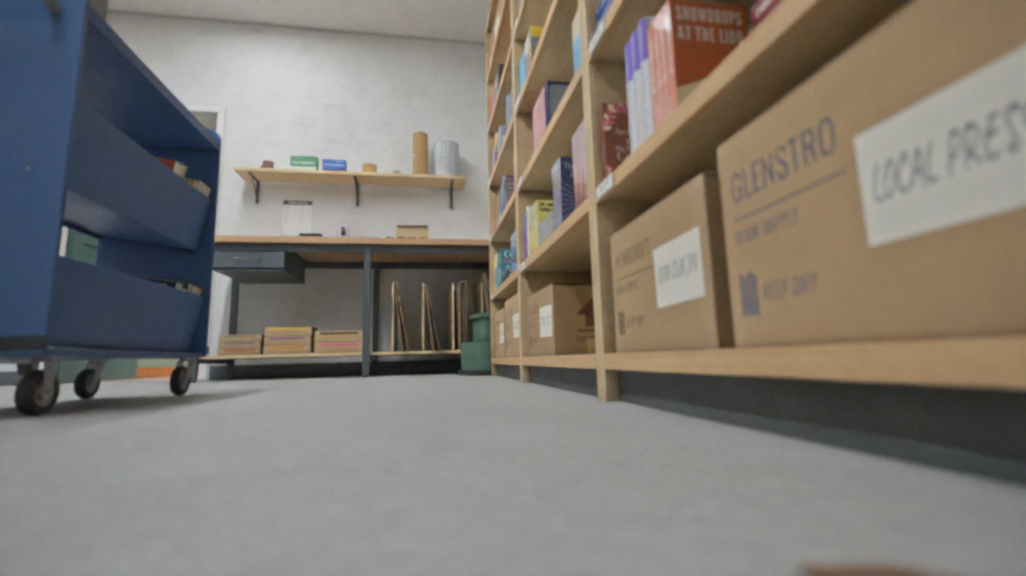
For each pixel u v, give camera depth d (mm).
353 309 3873
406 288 3970
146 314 1479
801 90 519
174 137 1802
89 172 1238
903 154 405
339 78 4147
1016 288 327
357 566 238
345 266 3841
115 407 1263
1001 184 335
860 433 468
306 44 4143
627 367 933
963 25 360
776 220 559
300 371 3727
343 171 3775
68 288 1149
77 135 1179
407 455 515
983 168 346
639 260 922
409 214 4070
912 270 398
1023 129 322
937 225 378
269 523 306
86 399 1637
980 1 349
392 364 3852
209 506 347
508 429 684
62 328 1152
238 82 3994
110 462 521
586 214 1190
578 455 491
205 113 3924
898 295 410
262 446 597
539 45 1665
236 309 3654
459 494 361
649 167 929
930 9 384
